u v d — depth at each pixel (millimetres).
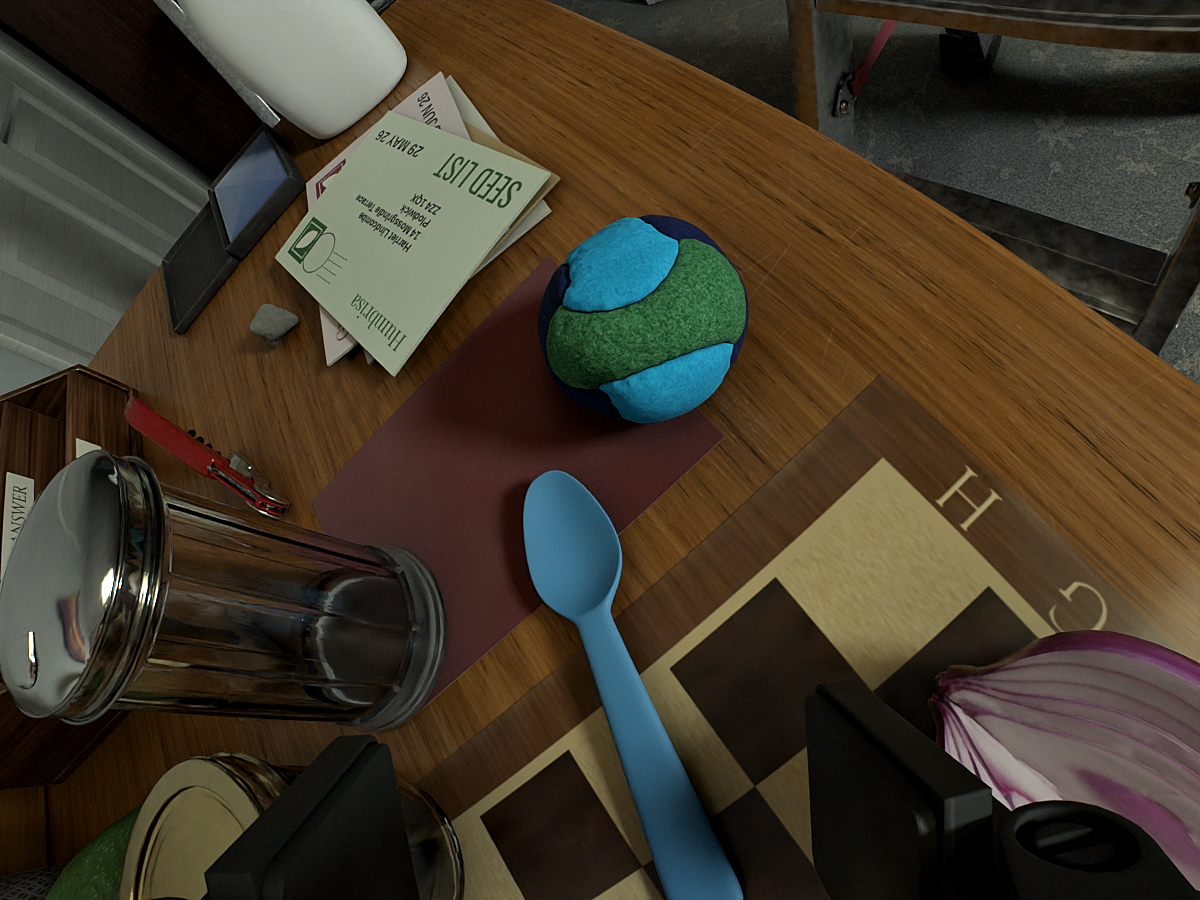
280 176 418
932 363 197
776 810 175
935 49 1067
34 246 790
